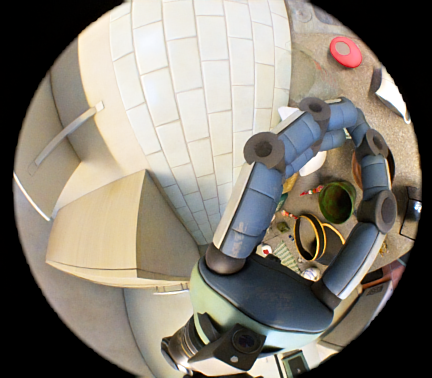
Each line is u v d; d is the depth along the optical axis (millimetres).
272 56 198
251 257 56
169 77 203
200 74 219
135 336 328
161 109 255
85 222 225
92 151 243
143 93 208
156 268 229
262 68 229
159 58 156
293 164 59
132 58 127
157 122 276
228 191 581
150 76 183
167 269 281
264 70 235
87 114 155
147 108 240
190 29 115
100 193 308
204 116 308
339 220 206
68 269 106
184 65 191
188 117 296
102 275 136
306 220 419
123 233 210
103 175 314
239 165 482
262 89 281
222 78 239
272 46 171
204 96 267
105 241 192
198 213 638
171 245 392
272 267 50
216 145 388
